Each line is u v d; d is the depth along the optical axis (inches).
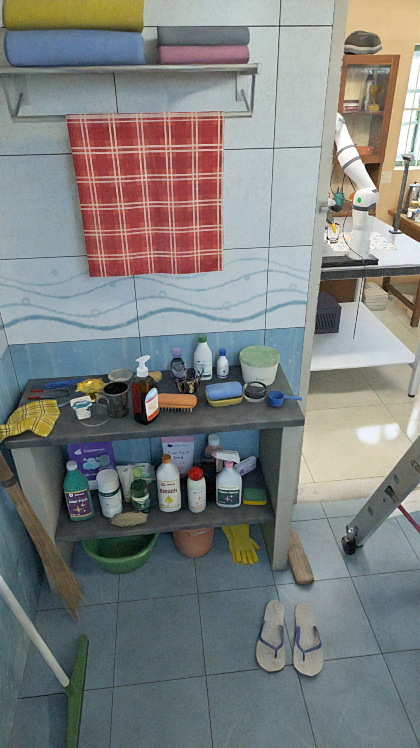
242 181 59.36
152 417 59.90
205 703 60.63
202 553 78.72
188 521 70.31
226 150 57.40
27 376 69.47
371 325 130.90
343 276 97.56
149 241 55.50
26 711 60.10
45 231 59.74
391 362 113.89
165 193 52.76
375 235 117.28
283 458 65.06
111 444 73.12
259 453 80.58
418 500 73.80
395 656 65.25
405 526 84.03
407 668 63.91
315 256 65.36
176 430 59.52
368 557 78.71
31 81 51.86
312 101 55.81
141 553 73.73
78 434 58.63
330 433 106.17
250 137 56.98
